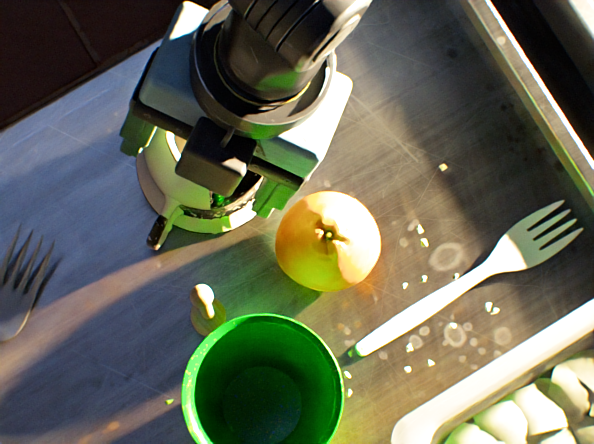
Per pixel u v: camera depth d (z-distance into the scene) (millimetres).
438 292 974
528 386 930
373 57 1004
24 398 968
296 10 712
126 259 982
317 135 818
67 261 982
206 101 788
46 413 967
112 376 971
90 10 1897
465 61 1004
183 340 975
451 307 980
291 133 815
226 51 767
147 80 809
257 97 785
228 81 815
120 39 1892
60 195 988
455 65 1004
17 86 1881
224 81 785
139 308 978
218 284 981
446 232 987
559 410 921
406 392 972
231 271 982
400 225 988
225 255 983
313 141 817
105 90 999
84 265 981
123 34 1893
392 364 974
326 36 712
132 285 980
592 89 1040
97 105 997
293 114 792
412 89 1001
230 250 984
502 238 983
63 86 1883
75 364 972
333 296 980
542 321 979
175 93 809
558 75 1643
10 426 966
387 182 992
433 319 979
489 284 983
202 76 782
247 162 815
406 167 993
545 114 977
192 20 820
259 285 981
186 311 978
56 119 996
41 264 981
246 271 982
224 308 953
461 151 995
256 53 754
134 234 985
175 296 979
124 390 970
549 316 980
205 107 801
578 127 1634
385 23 1008
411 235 987
